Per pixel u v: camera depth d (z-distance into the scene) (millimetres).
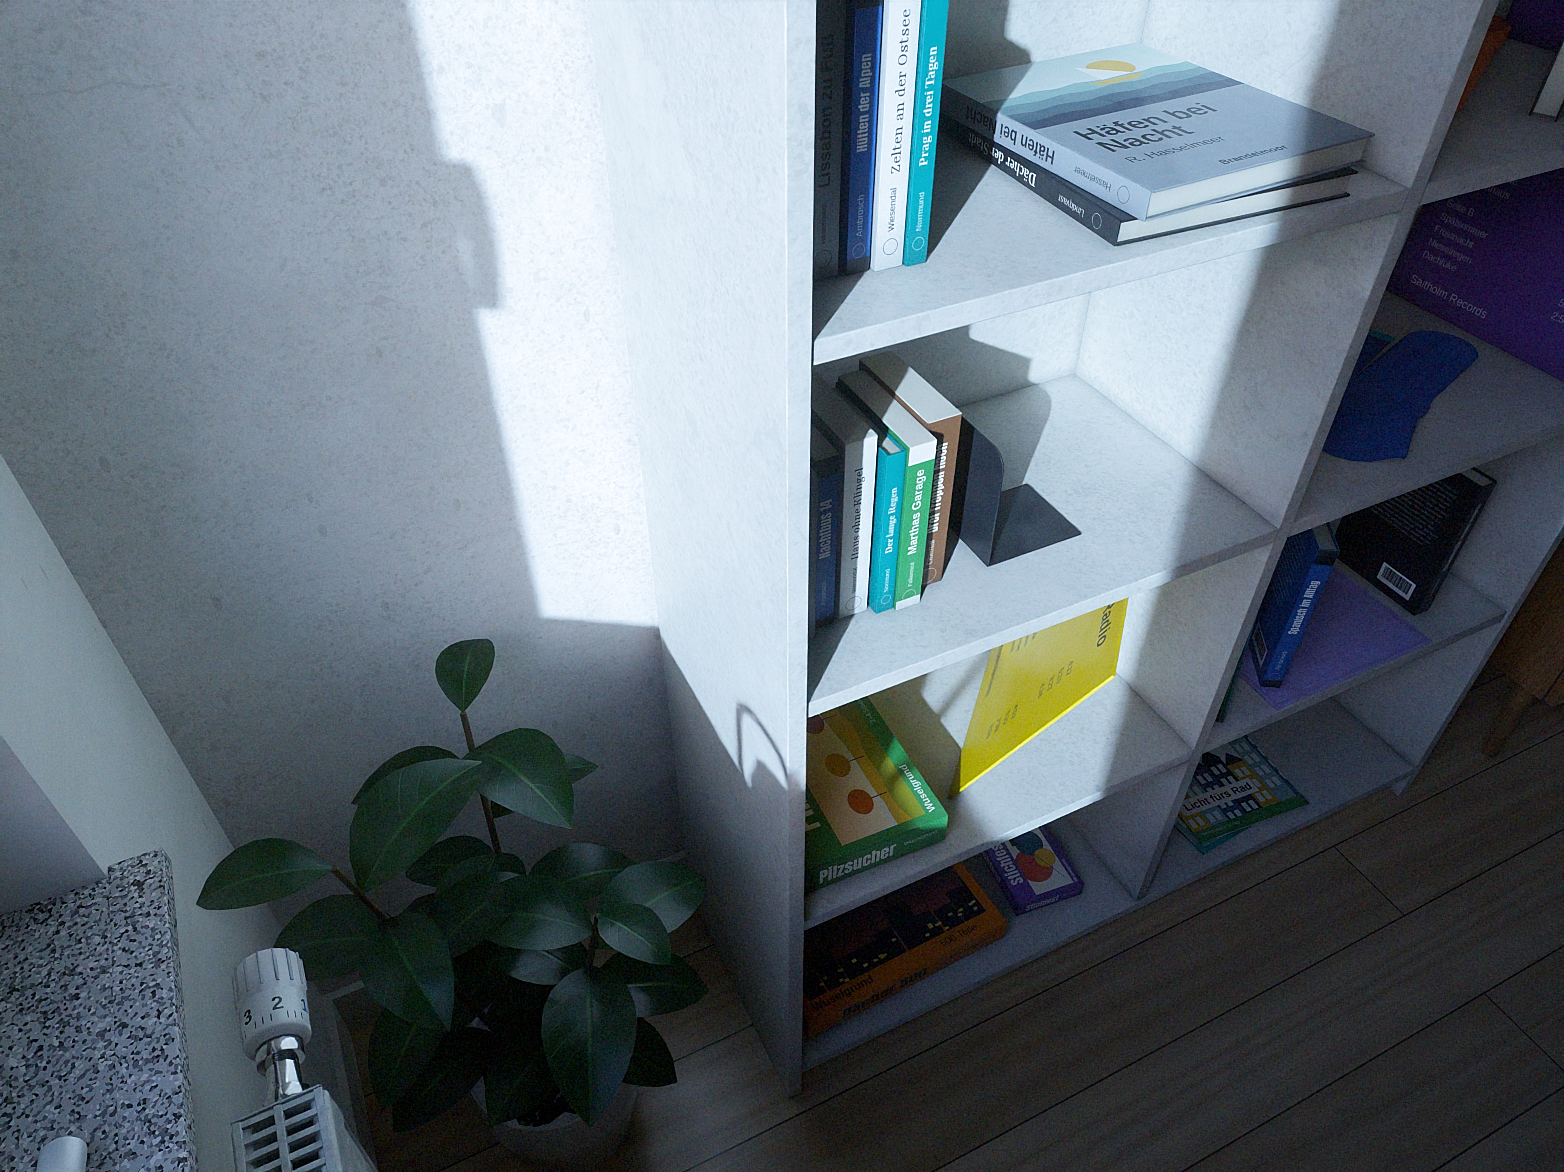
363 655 1217
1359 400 1349
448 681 1192
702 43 711
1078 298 1335
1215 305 1162
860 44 712
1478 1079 1545
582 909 1156
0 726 729
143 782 1020
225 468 1016
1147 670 1465
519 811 1099
